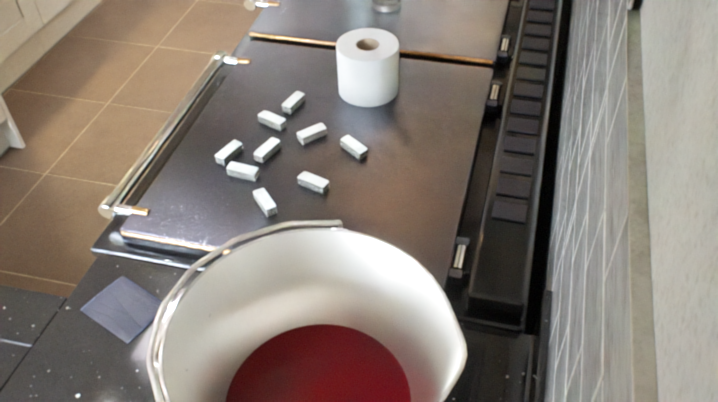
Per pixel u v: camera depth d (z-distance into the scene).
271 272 0.879
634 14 0.600
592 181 0.652
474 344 0.937
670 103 0.421
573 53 1.237
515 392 0.885
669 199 0.383
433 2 1.544
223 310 0.851
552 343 0.774
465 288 1.009
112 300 1.004
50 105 2.906
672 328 0.335
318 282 0.899
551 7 1.485
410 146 1.189
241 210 1.088
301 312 0.918
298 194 1.111
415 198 1.097
